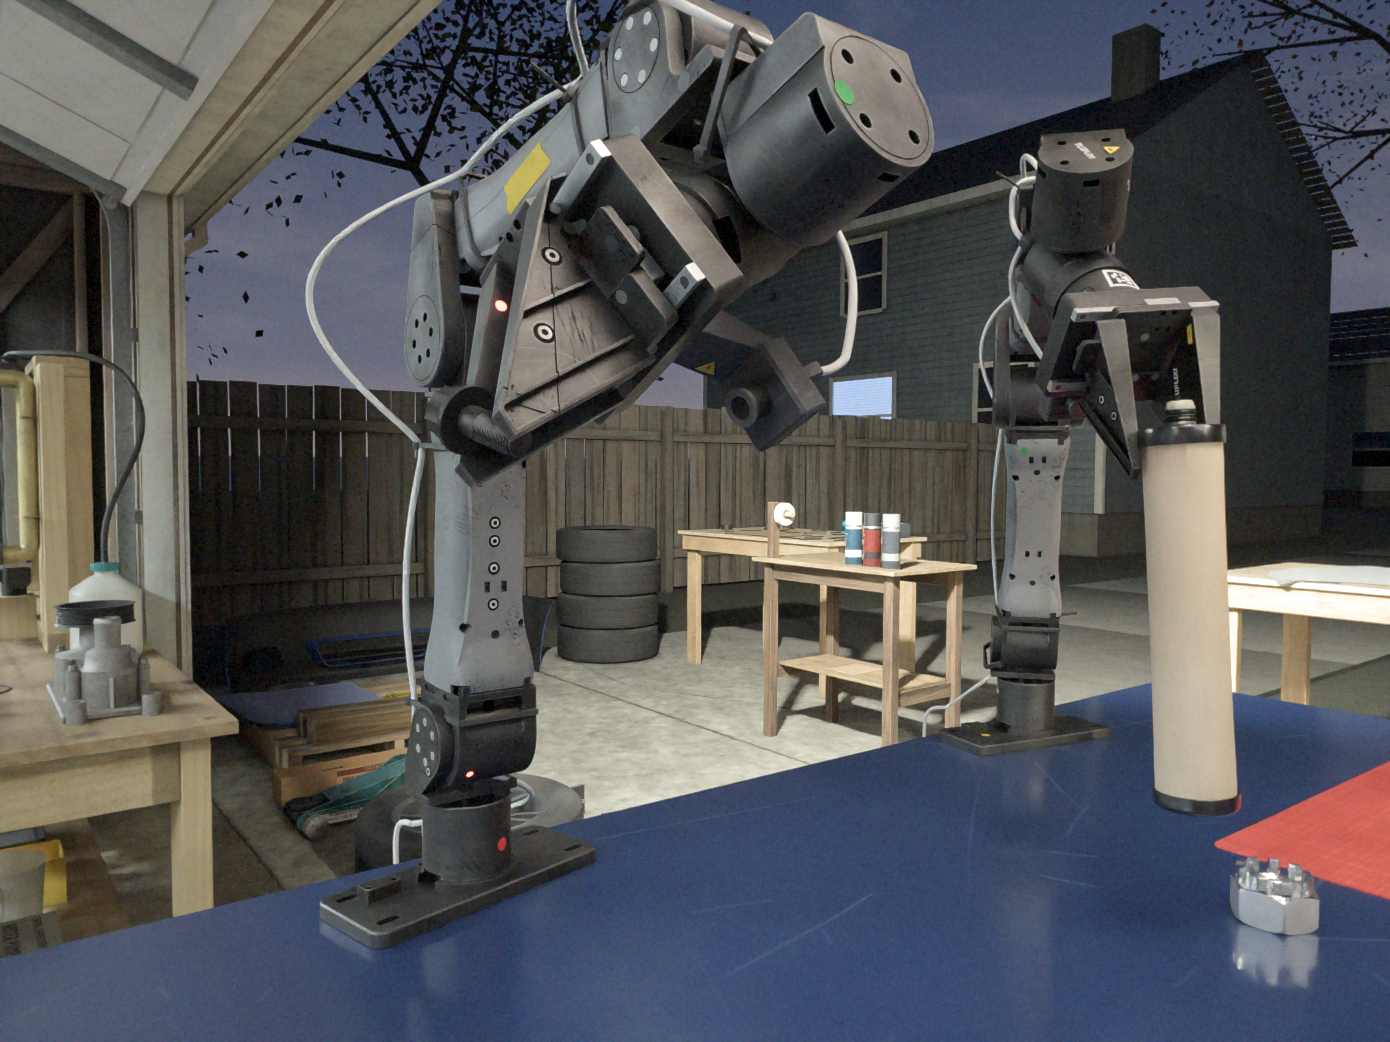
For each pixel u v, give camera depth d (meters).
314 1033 0.506
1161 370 0.660
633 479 9.351
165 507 3.524
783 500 10.558
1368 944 0.608
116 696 1.364
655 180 0.358
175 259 3.512
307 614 5.229
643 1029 0.511
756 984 0.557
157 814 3.237
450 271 0.603
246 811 3.269
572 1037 0.504
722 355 0.408
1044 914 0.647
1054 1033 0.509
